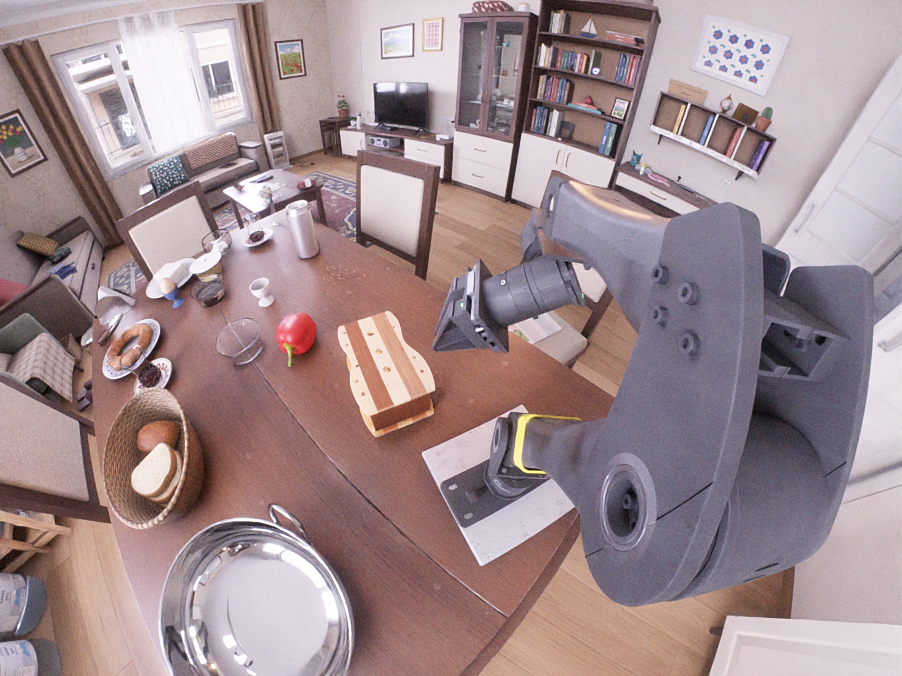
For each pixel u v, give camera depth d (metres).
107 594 0.566
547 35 1.614
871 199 0.638
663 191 1.666
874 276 0.759
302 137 3.962
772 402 0.073
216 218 2.725
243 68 2.619
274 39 2.621
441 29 2.241
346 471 0.418
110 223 2.336
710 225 0.053
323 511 0.373
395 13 2.362
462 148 2.750
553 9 1.521
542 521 0.359
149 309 0.646
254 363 0.545
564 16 1.457
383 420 0.444
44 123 1.225
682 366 0.062
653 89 1.547
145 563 0.264
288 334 0.506
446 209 2.688
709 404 0.051
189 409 0.460
